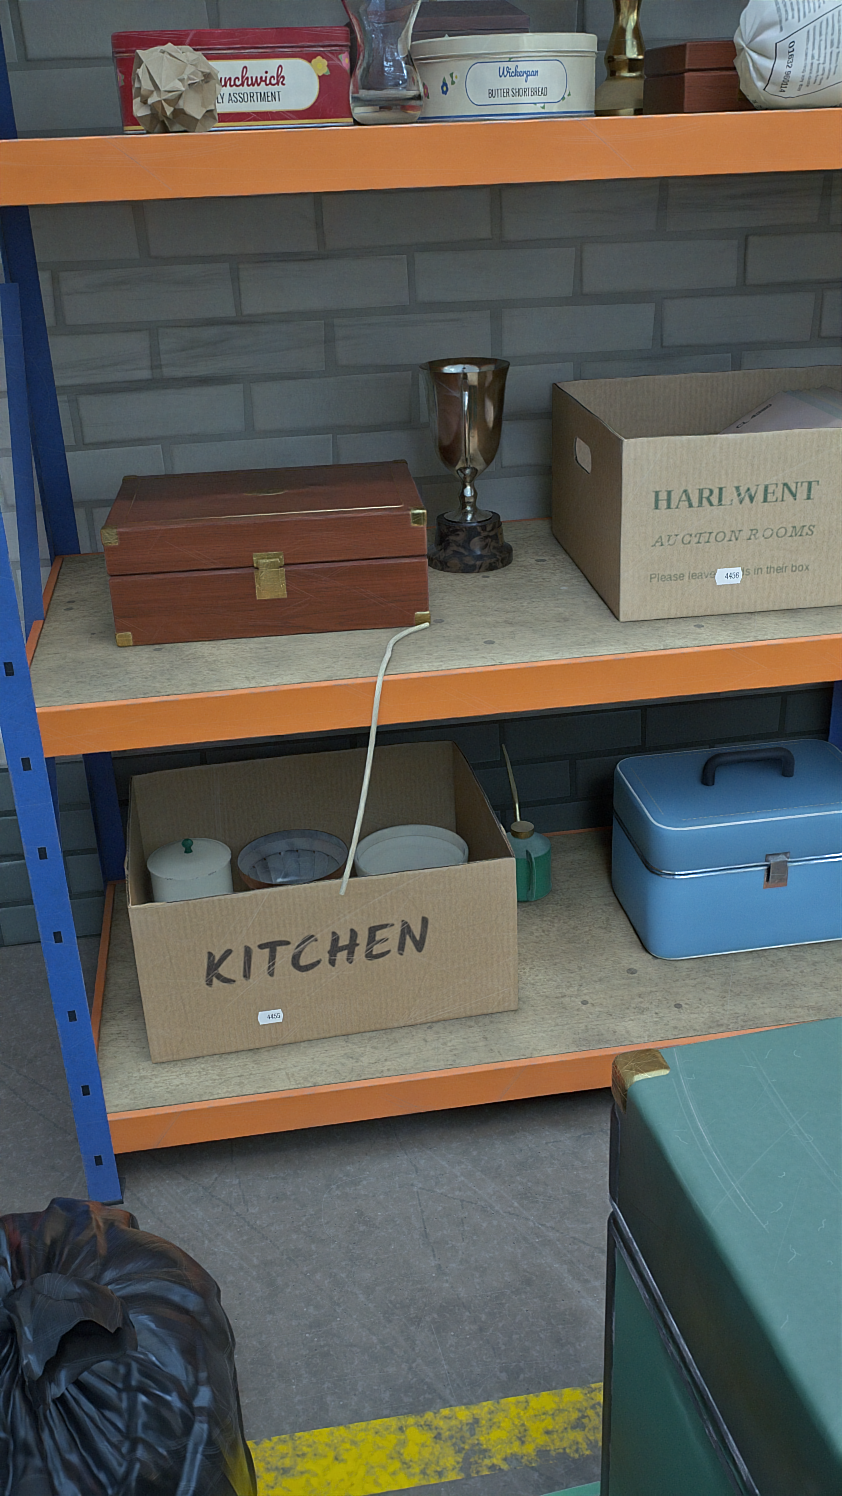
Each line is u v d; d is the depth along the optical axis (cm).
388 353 177.1
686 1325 67.2
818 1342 56.0
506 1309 138.8
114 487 178.4
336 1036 162.1
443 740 187.0
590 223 174.2
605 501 146.4
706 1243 62.8
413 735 200.7
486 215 171.7
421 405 180.5
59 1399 101.5
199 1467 104.0
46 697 131.8
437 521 165.3
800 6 118.0
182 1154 161.6
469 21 146.2
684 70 133.6
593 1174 156.1
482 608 151.4
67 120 159.8
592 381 169.7
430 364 161.5
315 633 145.8
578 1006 165.9
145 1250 115.8
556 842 203.8
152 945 151.6
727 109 135.1
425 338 177.0
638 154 116.4
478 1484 121.1
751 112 116.5
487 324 177.6
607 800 210.9
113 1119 149.9
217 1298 122.2
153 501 148.6
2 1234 103.1
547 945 178.4
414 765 187.8
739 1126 68.1
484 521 164.0
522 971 173.2
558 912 185.8
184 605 142.8
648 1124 69.2
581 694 137.2
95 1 155.1
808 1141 66.9
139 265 167.8
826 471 141.0
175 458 178.2
